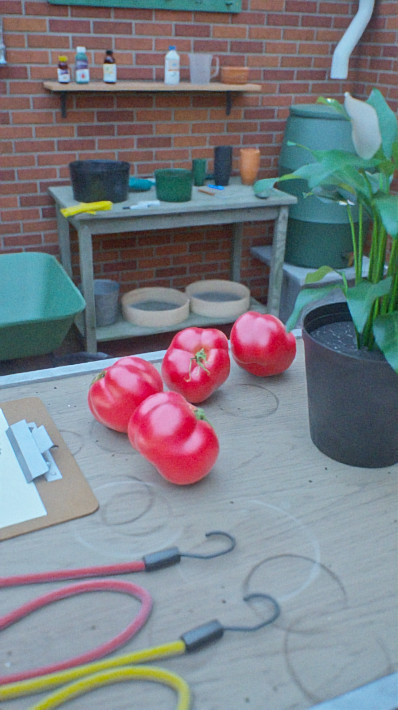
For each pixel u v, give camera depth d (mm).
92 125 3274
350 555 539
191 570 518
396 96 3468
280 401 766
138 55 3218
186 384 722
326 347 594
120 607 483
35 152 3223
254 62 3470
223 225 3820
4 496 589
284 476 634
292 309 3770
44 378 793
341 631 469
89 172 2894
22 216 3329
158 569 518
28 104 3113
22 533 548
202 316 3496
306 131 3287
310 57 3586
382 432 619
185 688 415
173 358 726
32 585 500
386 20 3454
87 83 3012
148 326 3350
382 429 617
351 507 594
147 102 3334
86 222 2869
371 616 482
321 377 620
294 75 3595
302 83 3633
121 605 484
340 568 525
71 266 3556
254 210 3198
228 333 3790
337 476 636
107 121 3296
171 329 3350
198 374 719
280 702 417
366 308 516
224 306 3466
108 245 3585
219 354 727
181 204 3026
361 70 3704
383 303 604
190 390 723
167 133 3447
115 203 3003
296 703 417
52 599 482
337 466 651
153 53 3243
